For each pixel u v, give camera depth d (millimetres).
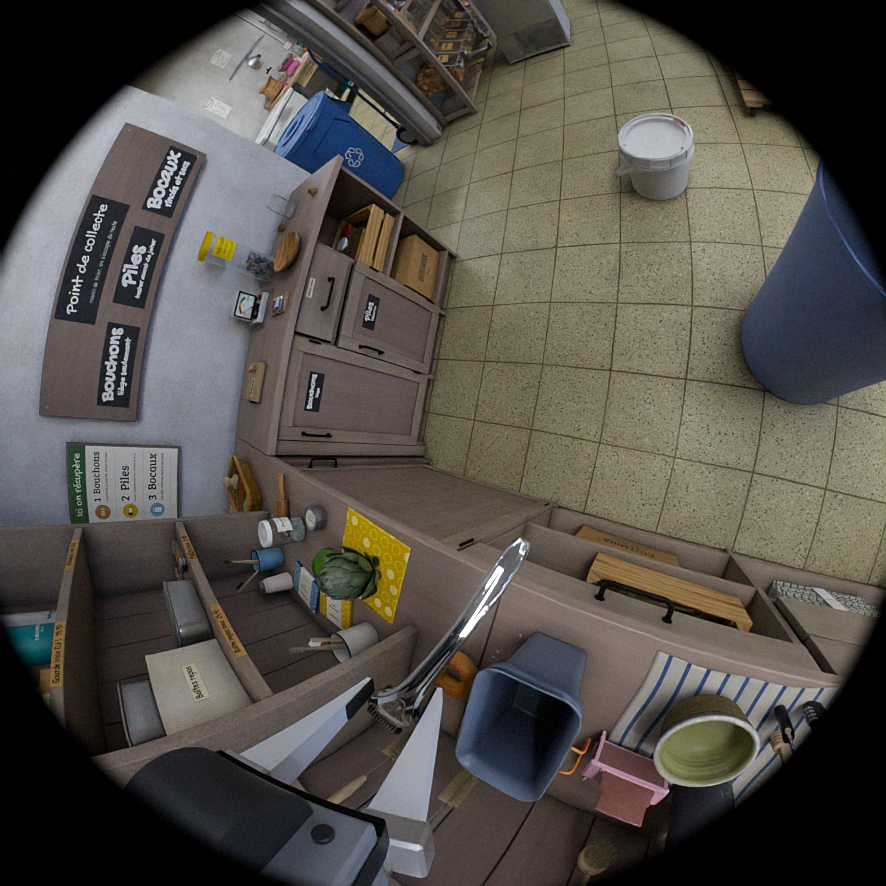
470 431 1510
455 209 1623
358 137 1546
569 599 394
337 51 1003
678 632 345
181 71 1445
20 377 504
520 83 1329
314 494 762
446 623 497
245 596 773
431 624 517
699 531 888
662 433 994
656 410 1010
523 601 417
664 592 549
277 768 76
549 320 1279
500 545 772
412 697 124
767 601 442
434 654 132
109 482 792
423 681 127
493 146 1463
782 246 665
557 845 237
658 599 389
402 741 392
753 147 642
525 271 1350
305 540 790
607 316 1124
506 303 1411
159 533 661
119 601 541
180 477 1041
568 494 1207
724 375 854
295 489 828
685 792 197
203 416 1088
